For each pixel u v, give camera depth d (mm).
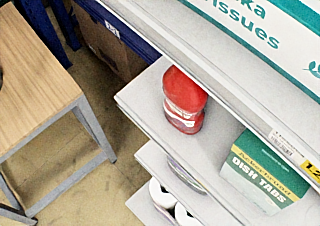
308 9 230
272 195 480
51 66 1009
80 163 1587
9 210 1197
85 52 1838
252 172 474
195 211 937
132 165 1576
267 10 245
